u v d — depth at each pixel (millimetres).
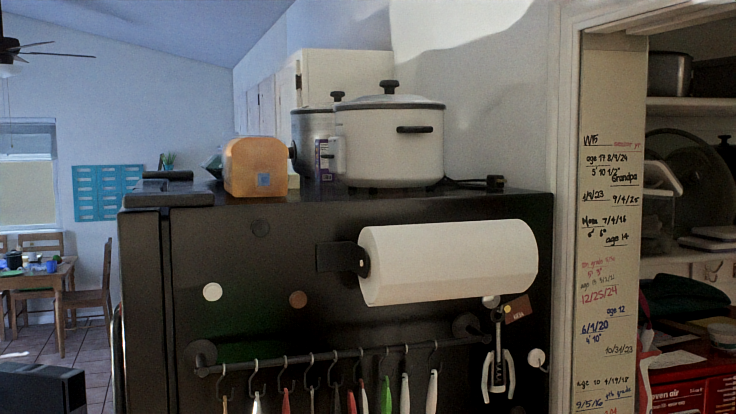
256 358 1060
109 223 6600
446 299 1062
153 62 6566
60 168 6405
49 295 6025
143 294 994
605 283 1204
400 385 1147
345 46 2601
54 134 6386
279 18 4013
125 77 6500
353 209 1084
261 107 2725
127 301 988
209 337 1033
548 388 1246
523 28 1319
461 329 1157
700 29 2348
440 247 1001
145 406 1013
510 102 1382
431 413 1075
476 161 1545
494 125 1453
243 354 1053
